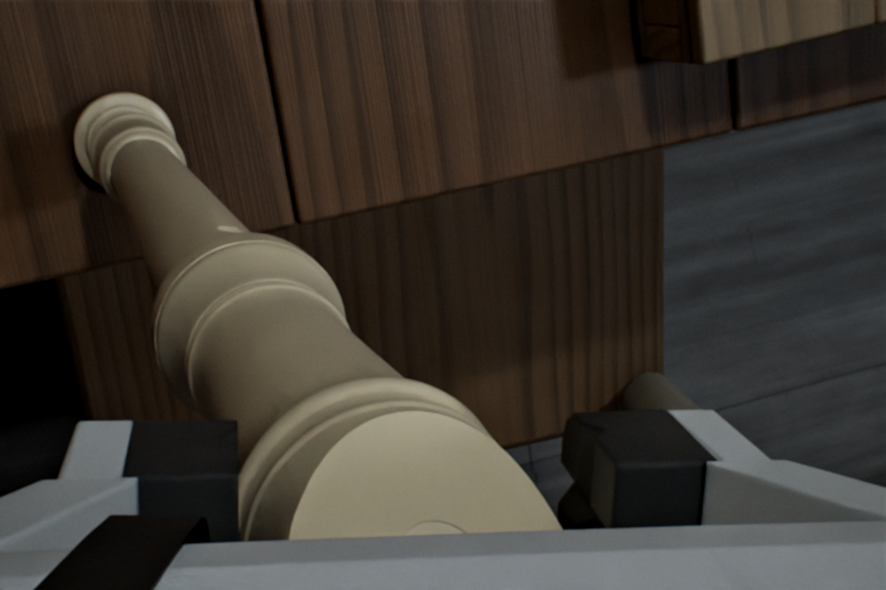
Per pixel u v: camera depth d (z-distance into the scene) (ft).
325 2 1.344
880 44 1.583
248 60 1.334
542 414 2.681
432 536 0.242
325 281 0.638
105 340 2.335
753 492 0.352
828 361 4.712
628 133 1.501
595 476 0.382
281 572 0.218
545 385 2.665
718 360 4.552
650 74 1.491
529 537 0.242
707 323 4.496
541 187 2.543
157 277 0.744
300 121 1.368
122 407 2.378
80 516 0.314
